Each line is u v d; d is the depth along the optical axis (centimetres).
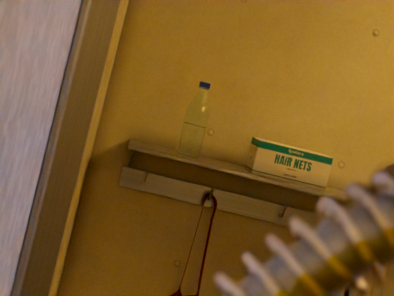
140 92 322.1
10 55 73.2
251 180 325.9
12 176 95.6
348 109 325.7
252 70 323.3
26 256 129.1
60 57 116.4
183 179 324.8
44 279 233.2
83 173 294.1
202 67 322.5
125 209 324.6
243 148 325.0
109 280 326.0
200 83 309.2
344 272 26.3
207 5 321.1
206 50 322.1
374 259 26.4
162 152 299.2
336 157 326.7
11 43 72.1
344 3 323.2
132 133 322.9
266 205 325.9
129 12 320.1
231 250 327.2
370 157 327.2
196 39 321.7
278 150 307.1
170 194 324.1
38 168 124.3
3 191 91.0
